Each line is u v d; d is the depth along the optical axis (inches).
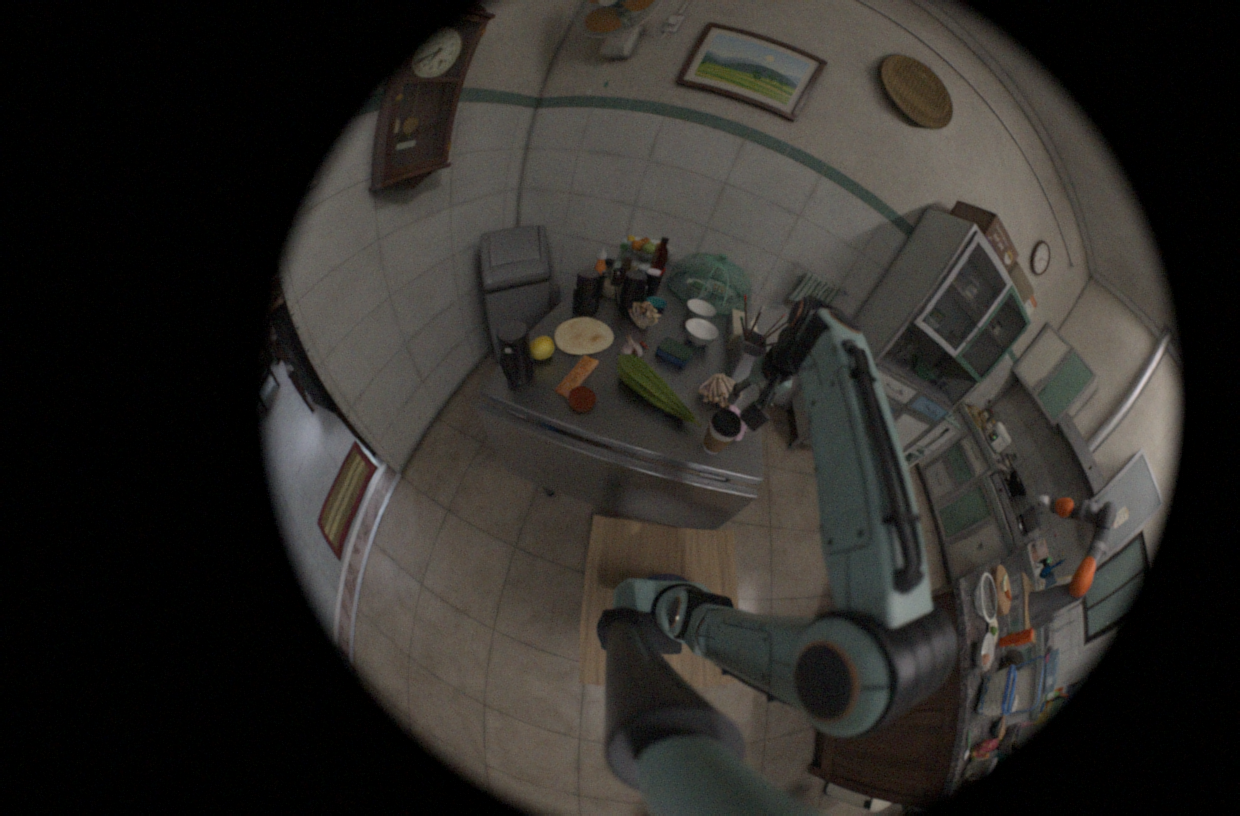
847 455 4.89
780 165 35.32
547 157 31.59
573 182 36.88
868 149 29.70
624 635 6.74
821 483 5.41
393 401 21.19
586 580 17.50
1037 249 27.73
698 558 22.94
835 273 49.73
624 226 44.98
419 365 27.04
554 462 21.53
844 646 2.45
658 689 2.34
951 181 28.49
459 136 12.14
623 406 22.96
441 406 35.83
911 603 2.66
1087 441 24.97
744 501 23.74
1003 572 19.46
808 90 22.72
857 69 16.97
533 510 35.41
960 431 71.25
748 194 40.07
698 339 31.27
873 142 28.33
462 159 16.24
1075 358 29.52
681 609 10.02
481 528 28.41
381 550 12.39
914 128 23.12
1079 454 23.58
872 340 48.30
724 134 31.65
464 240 28.14
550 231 44.15
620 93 24.04
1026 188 19.09
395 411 21.89
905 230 39.76
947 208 33.25
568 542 34.82
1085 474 20.63
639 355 26.86
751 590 40.32
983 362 45.76
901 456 4.74
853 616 2.86
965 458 65.48
